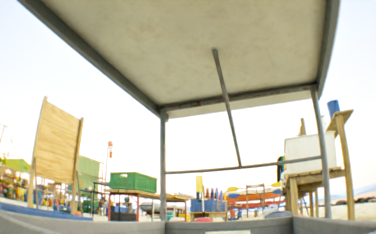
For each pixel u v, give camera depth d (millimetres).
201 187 3187
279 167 5382
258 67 771
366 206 3352
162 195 911
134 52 702
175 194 6697
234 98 930
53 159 3117
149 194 2192
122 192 2060
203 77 835
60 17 541
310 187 2284
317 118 792
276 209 3189
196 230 558
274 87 890
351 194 1392
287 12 537
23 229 137
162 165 950
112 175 2188
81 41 624
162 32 624
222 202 4719
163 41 659
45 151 2999
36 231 134
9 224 143
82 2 504
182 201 3029
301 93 929
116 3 520
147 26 601
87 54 646
